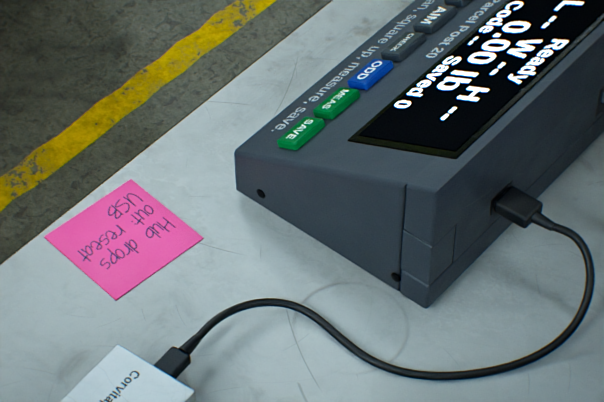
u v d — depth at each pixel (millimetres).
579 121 812
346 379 748
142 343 765
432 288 761
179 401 710
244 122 869
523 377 748
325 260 799
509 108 744
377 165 742
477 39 815
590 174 838
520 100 748
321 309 778
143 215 821
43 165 2034
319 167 761
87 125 2084
